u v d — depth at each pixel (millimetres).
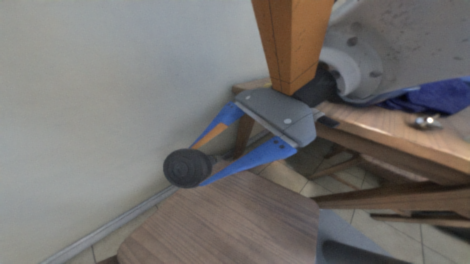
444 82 279
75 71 176
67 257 491
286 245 277
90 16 153
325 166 950
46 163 232
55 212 322
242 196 359
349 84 85
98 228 505
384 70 69
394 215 592
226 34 277
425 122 227
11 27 128
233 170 116
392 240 605
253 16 288
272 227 303
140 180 459
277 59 72
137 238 276
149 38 201
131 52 199
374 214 673
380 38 58
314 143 1161
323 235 600
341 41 71
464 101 276
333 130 303
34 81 160
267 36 63
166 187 648
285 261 257
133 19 176
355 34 64
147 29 192
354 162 548
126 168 371
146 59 218
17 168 211
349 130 241
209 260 254
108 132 264
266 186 387
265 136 1213
